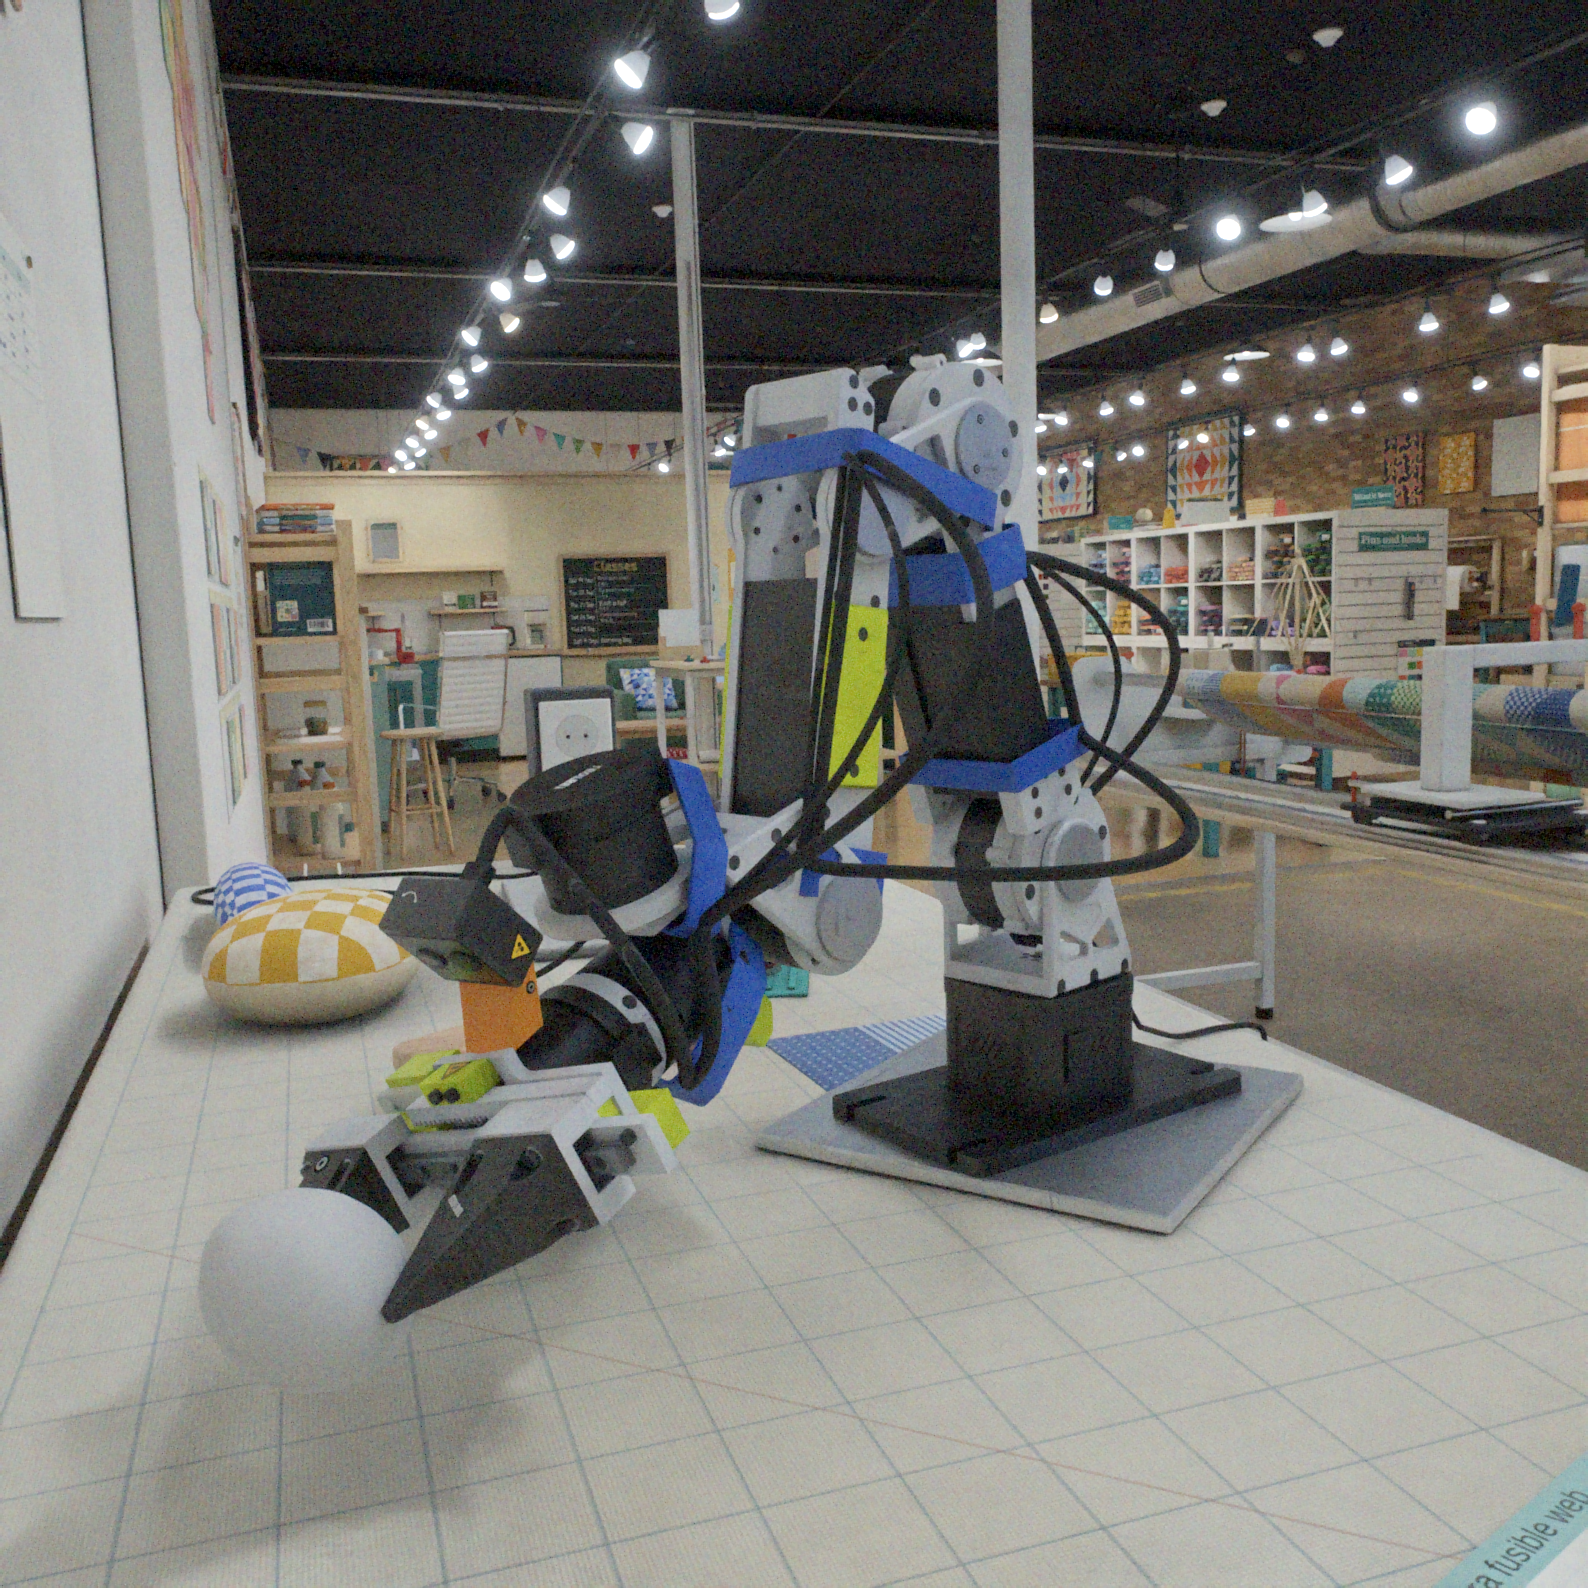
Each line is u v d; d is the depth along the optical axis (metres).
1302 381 16.682
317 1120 0.887
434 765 7.448
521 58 7.968
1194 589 9.814
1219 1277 0.644
